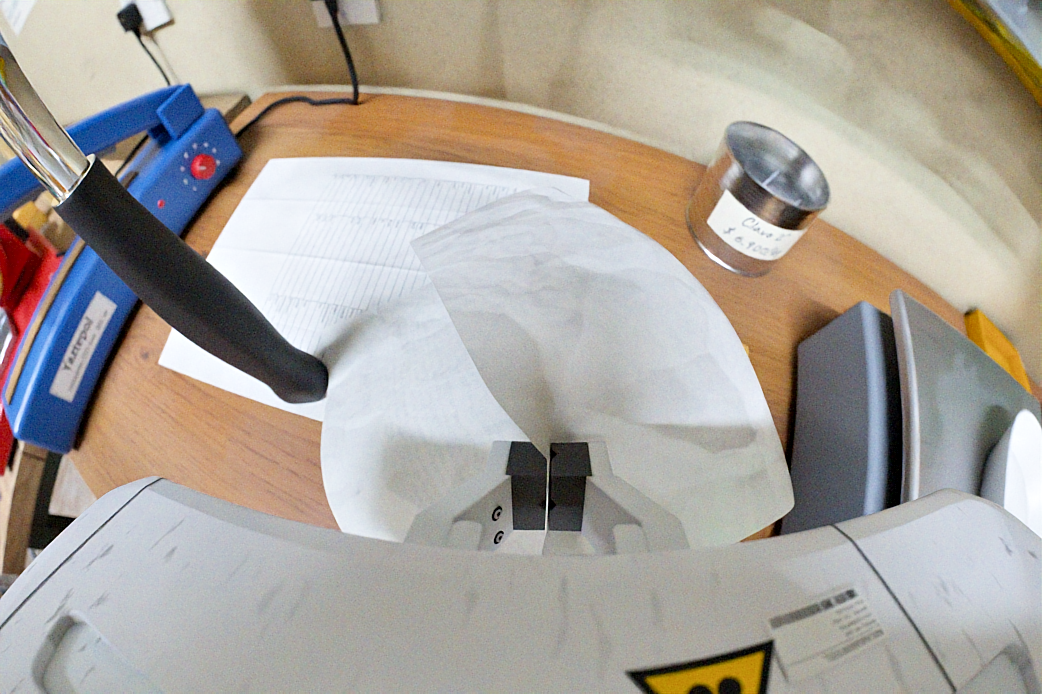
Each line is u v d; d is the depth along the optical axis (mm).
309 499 179
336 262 240
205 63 323
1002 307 183
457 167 276
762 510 103
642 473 108
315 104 326
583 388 110
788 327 221
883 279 242
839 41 139
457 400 143
